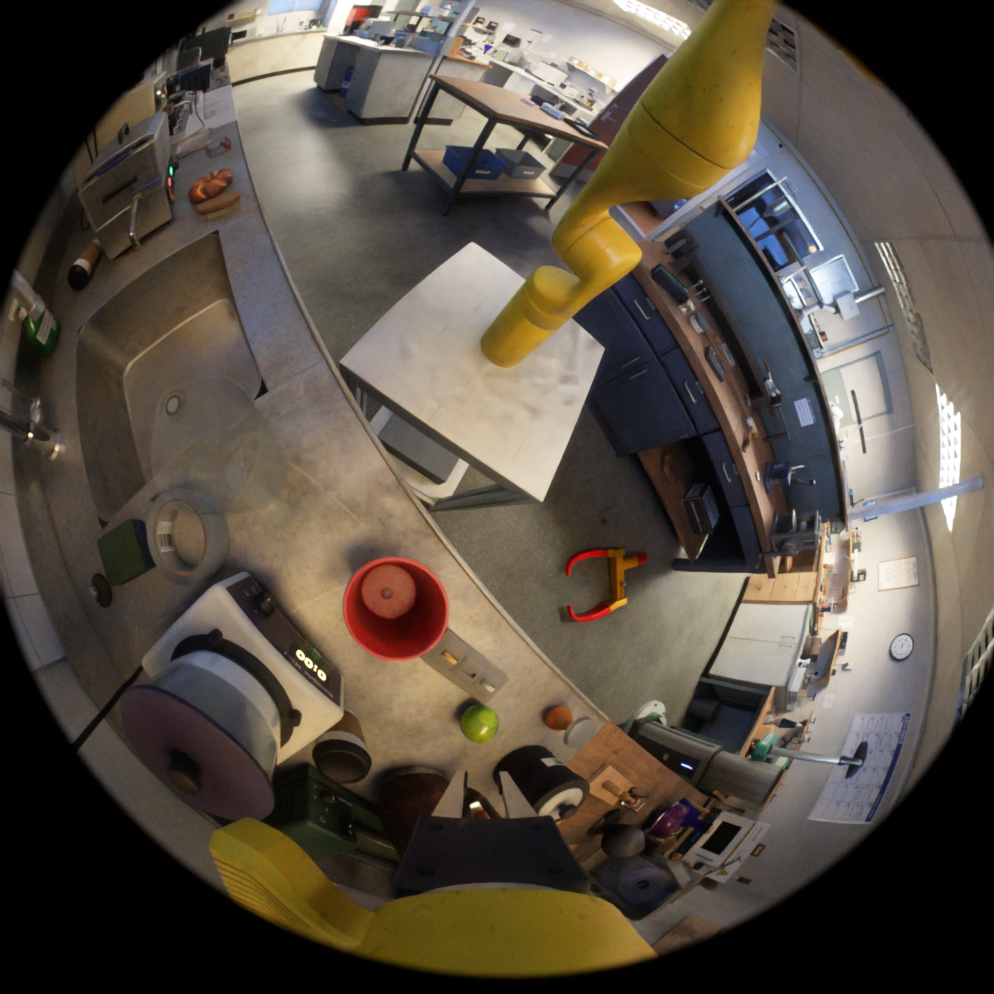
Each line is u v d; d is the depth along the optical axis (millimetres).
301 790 146
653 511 1922
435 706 317
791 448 1359
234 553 252
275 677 170
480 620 379
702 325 1108
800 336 1036
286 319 332
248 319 303
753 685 1487
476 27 1434
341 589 309
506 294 616
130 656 107
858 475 2215
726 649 1978
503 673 362
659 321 1165
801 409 1211
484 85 1019
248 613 186
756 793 451
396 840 127
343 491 337
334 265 1243
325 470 331
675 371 1241
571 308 384
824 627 1598
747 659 1715
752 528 1282
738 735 1389
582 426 1759
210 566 204
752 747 1068
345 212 1315
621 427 1666
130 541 151
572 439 1701
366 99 1202
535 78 1914
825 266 1596
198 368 378
